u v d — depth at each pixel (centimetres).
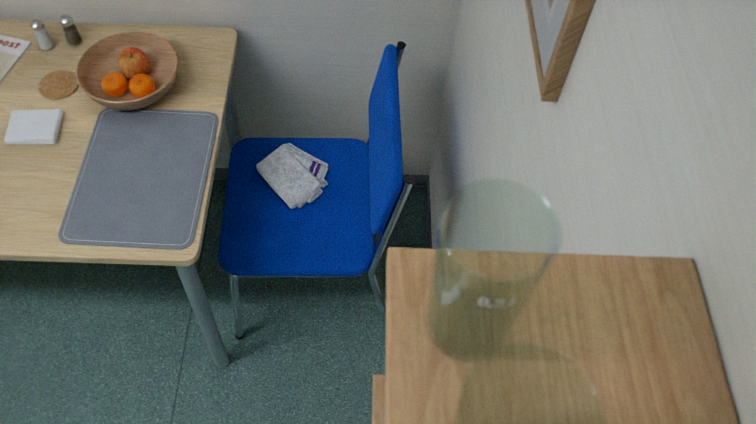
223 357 207.2
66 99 175.3
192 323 221.7
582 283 50.3
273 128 230.1
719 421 44.9
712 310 49.2
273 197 194.3
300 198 191.6
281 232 188.0
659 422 44.8
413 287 49.7
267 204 192.9
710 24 50.9
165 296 226.7
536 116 100.3
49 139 166.2
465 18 174.0
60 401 206.6
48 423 202.9
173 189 160.4
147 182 161.3
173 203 158.2
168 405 206.8
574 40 81.0
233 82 212.5
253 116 225.4
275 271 182.6
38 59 182.8
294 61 204.5
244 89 215.0
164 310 223.9
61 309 223.2
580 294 49.8
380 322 223.5
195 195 159.6
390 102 163.5
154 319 222.1
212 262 234.2
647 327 48.5
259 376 212.5
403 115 223.2
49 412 204.7
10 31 188.4
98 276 230.1
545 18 89.8
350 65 205.3
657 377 46.4
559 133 88.5
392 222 164.5
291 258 183.9
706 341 48.0
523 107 108.6
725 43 48.7
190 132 170.0
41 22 178.8
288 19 191.4
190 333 219.7
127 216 155.9
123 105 167.2
